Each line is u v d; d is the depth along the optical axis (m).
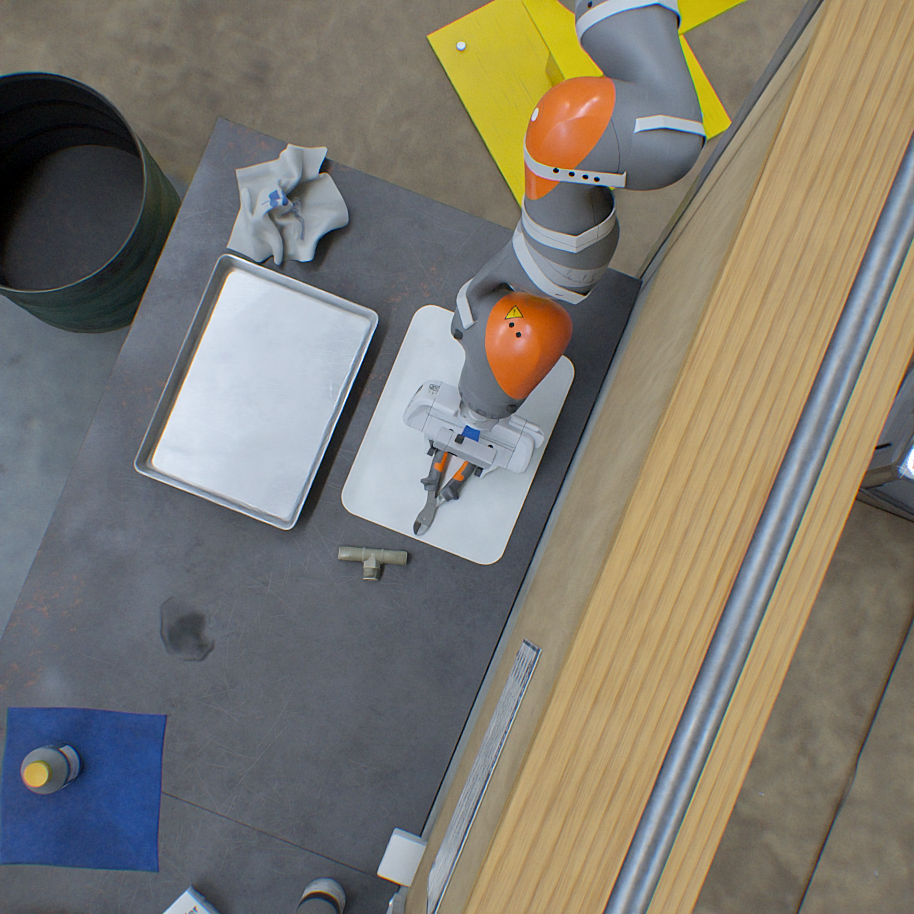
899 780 4.178
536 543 3.308
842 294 1.672
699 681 1.447
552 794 1.651
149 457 3.312
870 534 4.206
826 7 1.706
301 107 4.260
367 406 3.322
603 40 2.865
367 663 3.299
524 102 4.246
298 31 4.269
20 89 3.738
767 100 2.059
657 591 1.659
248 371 3.322
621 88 2.798
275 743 3.292
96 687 3.298
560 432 3.318
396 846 2.953
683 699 1.654
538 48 4.252
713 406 1.667
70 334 4.235
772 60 2.193
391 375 3.320
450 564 3.307
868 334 1.457
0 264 4.238
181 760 3.291
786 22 4.266
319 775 3.289
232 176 3.343
